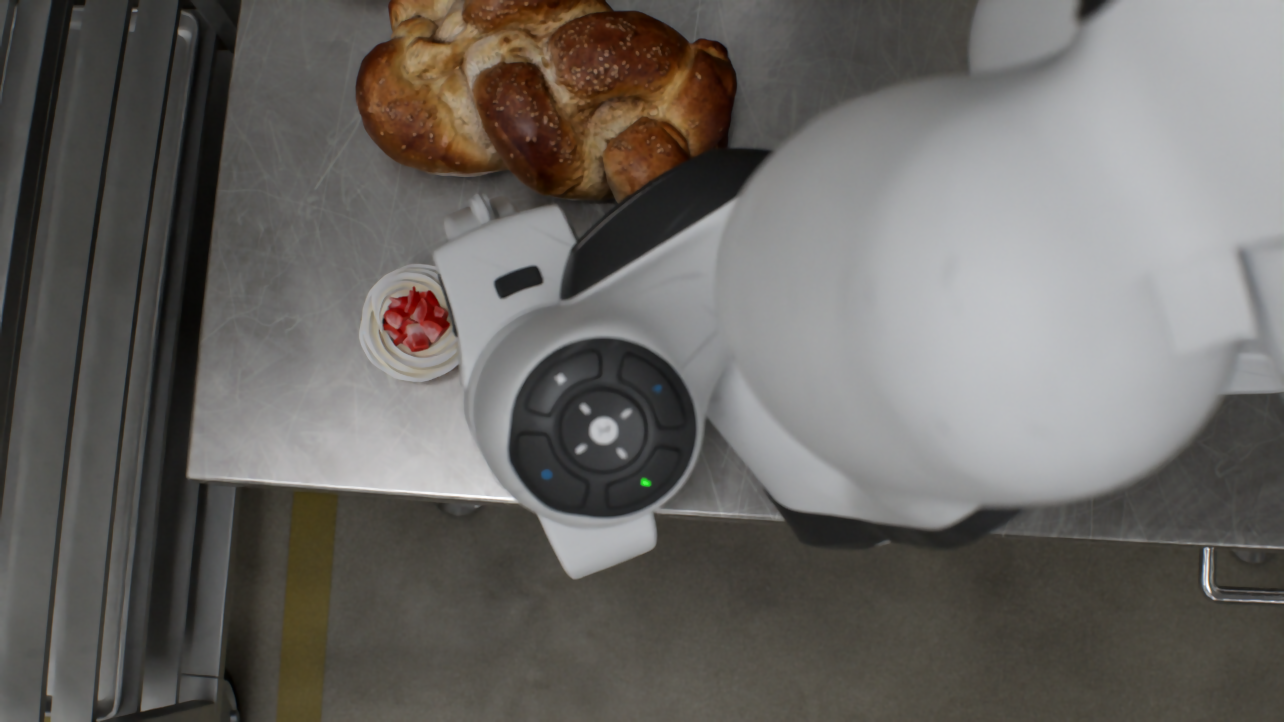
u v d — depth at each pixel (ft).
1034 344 1.090
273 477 3.117
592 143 3.040
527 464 2.033
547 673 5.908
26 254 3.441
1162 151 1.072
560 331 2.040
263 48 3.232
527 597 5.945
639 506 2.042
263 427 3.130
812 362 1.251
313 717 5.888
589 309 2.086
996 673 5.895
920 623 5.922
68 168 4.091
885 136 1.208
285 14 3.242
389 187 3.192
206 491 5.396
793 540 5.966
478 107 3.009
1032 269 1.085
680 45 3.064
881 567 5.951
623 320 2.031
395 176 3.194
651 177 2.987
